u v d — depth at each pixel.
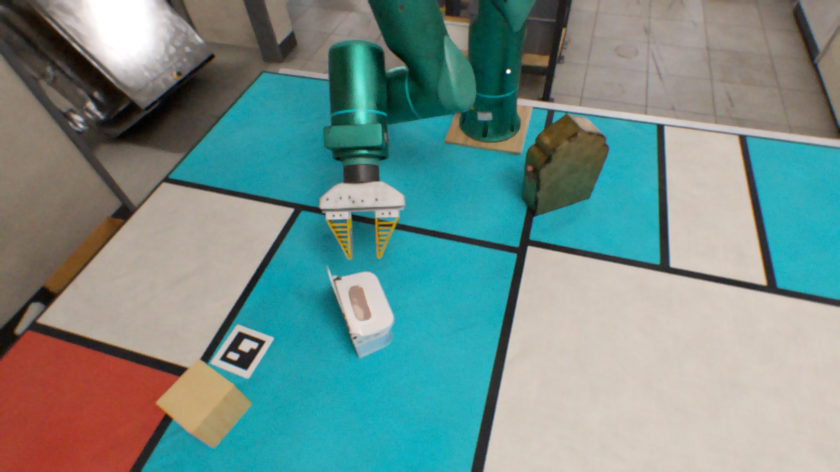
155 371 0.810
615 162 1.089
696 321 0.822
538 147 0.902
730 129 1.149
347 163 0.776
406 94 0.803
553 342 0.809
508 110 1.100
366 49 0.753
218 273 0.939
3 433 0.754
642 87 2.507
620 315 0.836
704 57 2.662
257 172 1.127
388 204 0.780
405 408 0.749
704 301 0.846
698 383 0.752
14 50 2.136
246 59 2.889
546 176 0.903
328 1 3.355
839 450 0.680
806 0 2.759
